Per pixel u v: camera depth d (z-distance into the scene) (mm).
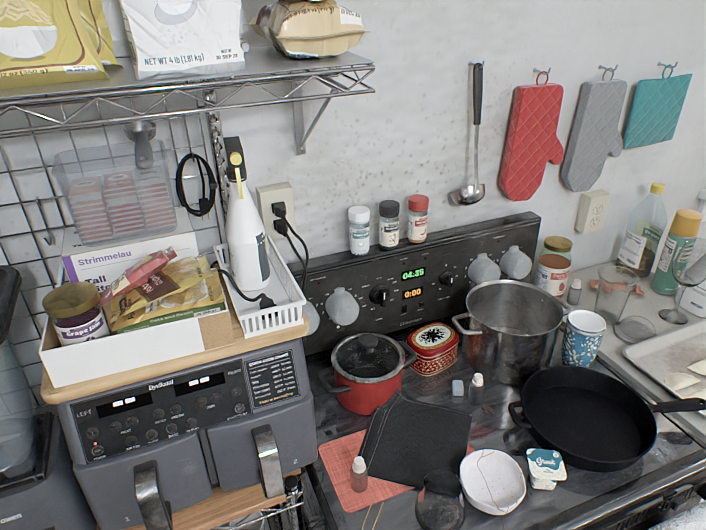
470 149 1242
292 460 937
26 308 1019
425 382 1198
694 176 1616
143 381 791
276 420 871
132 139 835
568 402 1129
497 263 1353
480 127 1223
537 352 1140
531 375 1140
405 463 1002
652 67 1336
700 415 1098
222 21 640
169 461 826
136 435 796
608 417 1091
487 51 1134
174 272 788
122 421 786
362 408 1104
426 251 1240
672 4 1264
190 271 782
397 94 1102
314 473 990
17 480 769
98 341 719
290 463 939
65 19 620
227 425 843
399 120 1133
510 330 1347
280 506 1619
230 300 908
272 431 857
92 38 677
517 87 1182
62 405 757
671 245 1415
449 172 1251
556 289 1441
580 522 897
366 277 1208
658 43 1306
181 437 824
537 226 1344
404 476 976
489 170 1295
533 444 1042
